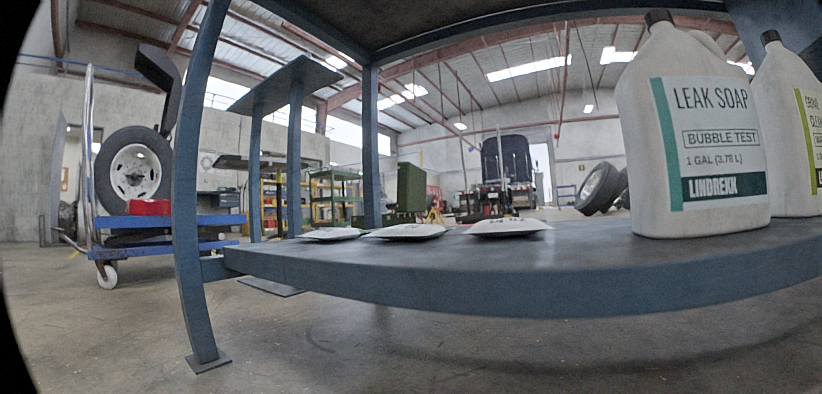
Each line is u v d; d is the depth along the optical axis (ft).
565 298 0.545
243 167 5.995
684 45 0.582
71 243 1.418
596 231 1.129
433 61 36.444
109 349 0.732
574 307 0.534
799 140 0.353
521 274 0.592
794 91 0.331
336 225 10.827
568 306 0.540
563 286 0.548
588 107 44.793
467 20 2.430
